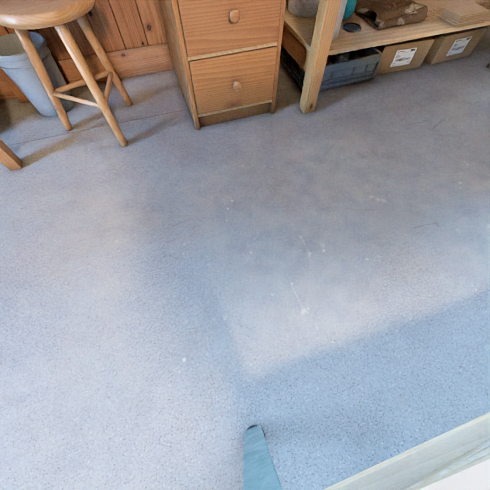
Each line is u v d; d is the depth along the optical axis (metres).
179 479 0.554
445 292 0.756
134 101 1.257
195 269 0.803
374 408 0.614
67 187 0.981
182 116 1.194
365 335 0.698
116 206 0.932
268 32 0.902
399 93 1.267
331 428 0.595
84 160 1.054
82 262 0.820
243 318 0.725
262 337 0.699
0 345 0.696
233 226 0.882
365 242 0.844
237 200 0.940
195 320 0.724
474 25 1.112
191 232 0.872
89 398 0.631
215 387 0.640
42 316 0.734
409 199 0.933
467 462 0.388
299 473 0.556
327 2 0.846
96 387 0.643
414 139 1.096
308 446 0.579
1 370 0.665
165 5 0.928
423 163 1.023
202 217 0.903
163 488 0.547
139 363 0.670
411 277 0.781
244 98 1.081
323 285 0.771
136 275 0.795
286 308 0.738
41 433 0.597
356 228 0.872
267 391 0.634
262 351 0.681
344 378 0.647
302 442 0.583
